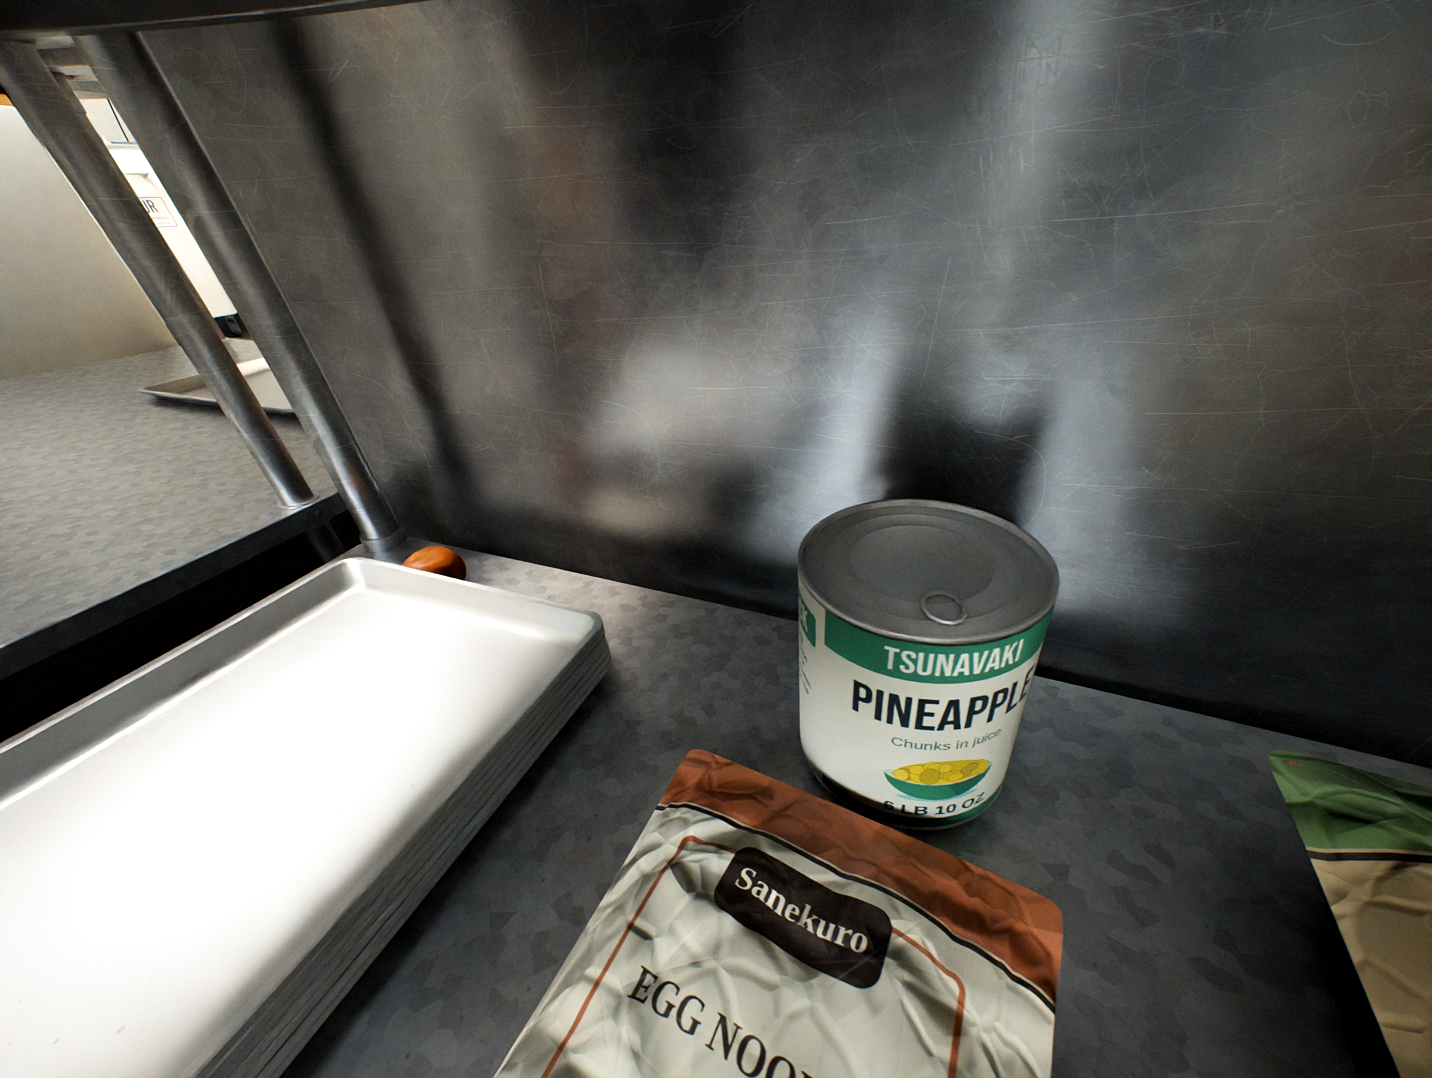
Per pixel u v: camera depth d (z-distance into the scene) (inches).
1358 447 15.97
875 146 16.31
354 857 15.29
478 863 16.61
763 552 25.46
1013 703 14.33
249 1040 12.07
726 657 22.35
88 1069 12.58
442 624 22.62
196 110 24.98
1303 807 14.15
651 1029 10.52
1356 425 15.76
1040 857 15.67
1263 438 16.53
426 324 26.16
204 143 25.71
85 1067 12.62
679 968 11.28
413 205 23.19
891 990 10.77
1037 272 16.36
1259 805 16.63
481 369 26.30
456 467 30.67
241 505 37.92
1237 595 18.91
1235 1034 12.90
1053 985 12.14
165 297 30.97
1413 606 17.46
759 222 18.41
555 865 16.35
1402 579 17.20
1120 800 16.84
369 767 17.47
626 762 18.82
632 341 22.43
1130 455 17.87
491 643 21.48
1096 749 18.15
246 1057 12.19
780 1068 10.04
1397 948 11.64
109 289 73.29
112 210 29.11
